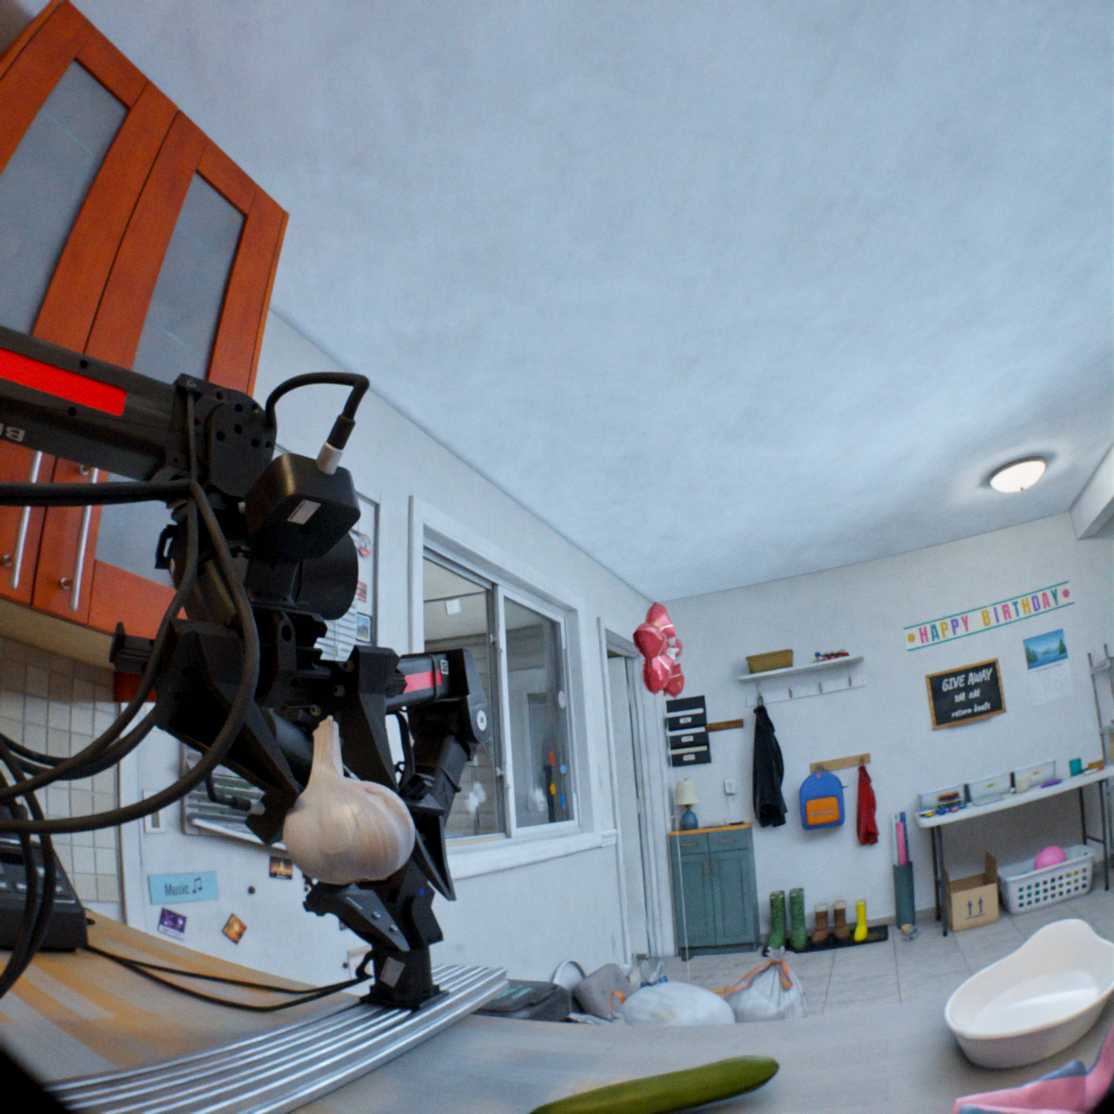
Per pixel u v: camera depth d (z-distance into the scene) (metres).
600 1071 0.448
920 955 2.821
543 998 1.516
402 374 2.244
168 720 0.286
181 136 1.165
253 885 1.318
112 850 1.011
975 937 2.830
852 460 3.083
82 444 0.342
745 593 4.811
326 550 0.360
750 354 2.281
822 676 4.409
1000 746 3.781
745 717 4.494
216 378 1.200
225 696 0.275
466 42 1.212
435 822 0.540
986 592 4.181
